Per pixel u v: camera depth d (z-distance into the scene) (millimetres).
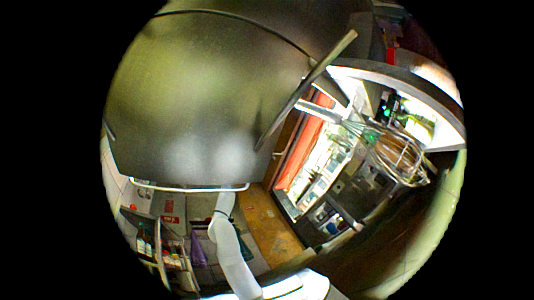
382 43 124
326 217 1200
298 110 2725
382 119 685
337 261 457
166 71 60
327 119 157
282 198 3523
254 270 1137
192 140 141
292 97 129
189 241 1015
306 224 1330
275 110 203
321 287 65
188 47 62
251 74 143
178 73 76
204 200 2246
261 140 192
